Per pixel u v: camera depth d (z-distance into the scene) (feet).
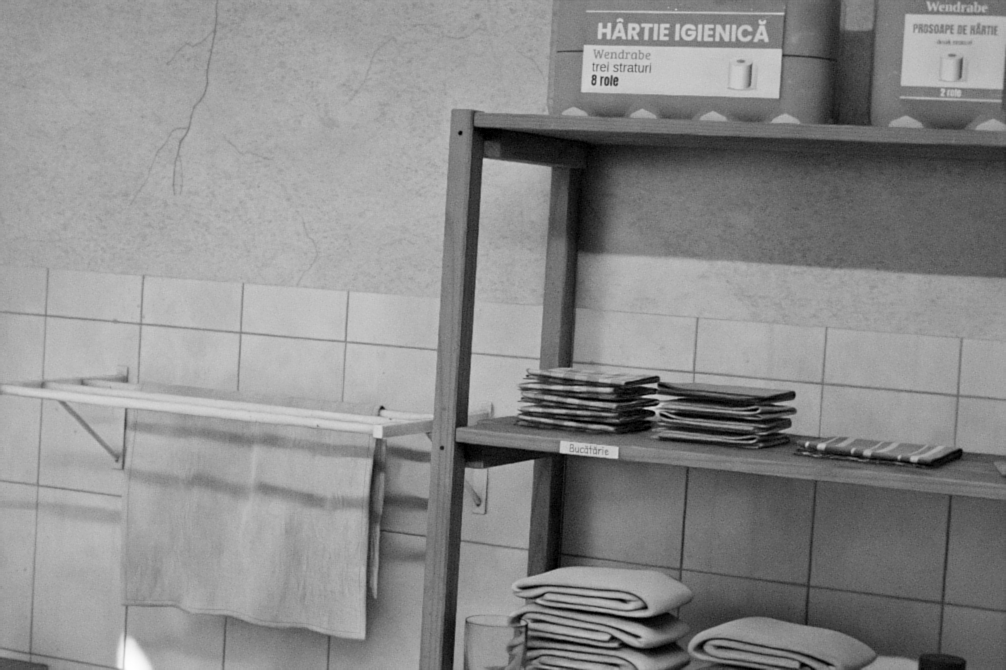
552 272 10.731
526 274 10.972
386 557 11.365
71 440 12.224
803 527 10.374
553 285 10.730
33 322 12.320
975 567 10.018
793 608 10.405
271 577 11.120
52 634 12.317
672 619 10.118
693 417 9.760
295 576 11.093
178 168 11.865
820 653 9.400
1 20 12.364
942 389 10.065
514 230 10.995
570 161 10.450
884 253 10.168
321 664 11.552
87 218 12.138
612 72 9.831
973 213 9.981
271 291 11.628
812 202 10.313
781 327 10.396
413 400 11.271
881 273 10.176
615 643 9.799
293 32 11.528
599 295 10.802
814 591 10.358
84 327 12.166
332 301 11.466
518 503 11.024
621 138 9.944
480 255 11.082
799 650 9.430
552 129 9.456
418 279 11.240
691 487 10.617
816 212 10.306
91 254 12.132
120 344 12.062
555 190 10.712
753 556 10.487
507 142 9.775
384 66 11.295
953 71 9.141
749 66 9.548
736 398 9.509
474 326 11.107
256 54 11.631
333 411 10.968
